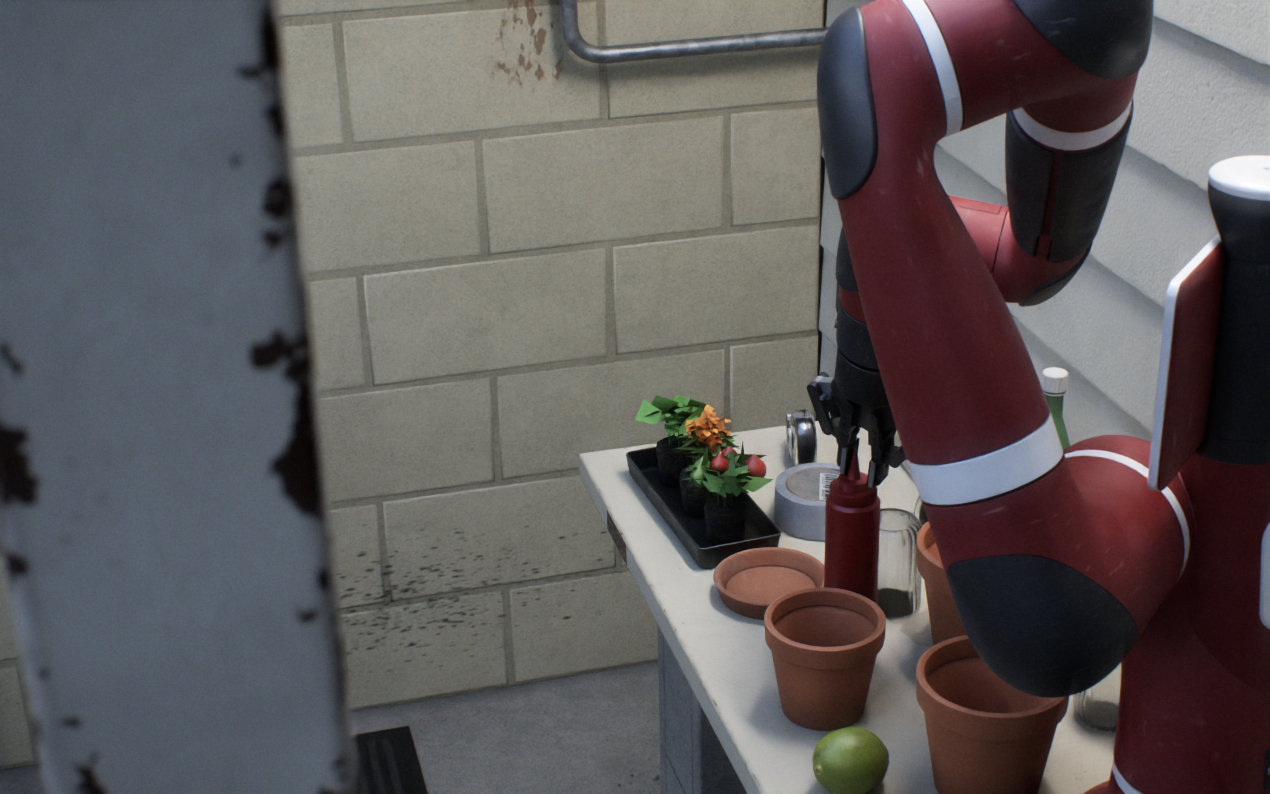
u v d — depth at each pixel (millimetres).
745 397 3245
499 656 3322
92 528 351
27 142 320
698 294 3144
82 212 327
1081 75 1293
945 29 1258
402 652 3267
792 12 2992
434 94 2892
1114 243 2176
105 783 373
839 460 1912
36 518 347
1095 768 1763
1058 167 1445
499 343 3085
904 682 1899
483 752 3173
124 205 329
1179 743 1518
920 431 1323
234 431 351
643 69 2963
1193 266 1343
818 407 1879
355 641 3234
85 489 348
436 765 3142
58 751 368
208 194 332
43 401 339
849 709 1816
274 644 371
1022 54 1265
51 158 322
